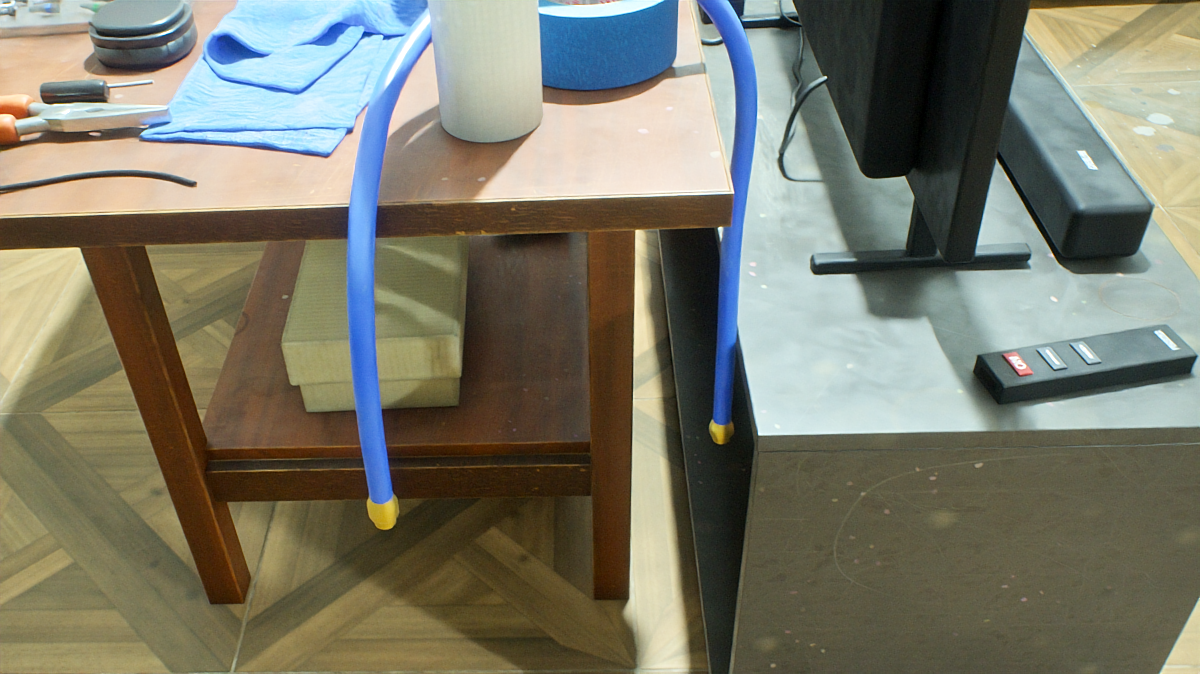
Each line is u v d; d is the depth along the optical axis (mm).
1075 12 2585
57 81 836
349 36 837
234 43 842
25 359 1821
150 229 692
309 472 1266
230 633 1373
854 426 855
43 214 690
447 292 1287
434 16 688
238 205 684
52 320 1897
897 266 1000
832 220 1072
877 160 954
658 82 776
